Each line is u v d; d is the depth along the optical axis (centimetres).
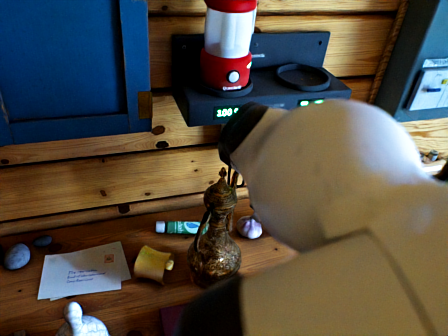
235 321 15.4
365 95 91.5
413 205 18.3
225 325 15.5
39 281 73.8
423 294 13.8
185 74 72.3
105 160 80.4
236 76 64.5
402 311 13.5
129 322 68.7
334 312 14.3
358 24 79.1
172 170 87.3
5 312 68.3
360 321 13.8
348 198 19.1
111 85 61.9
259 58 75.4
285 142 20.7
